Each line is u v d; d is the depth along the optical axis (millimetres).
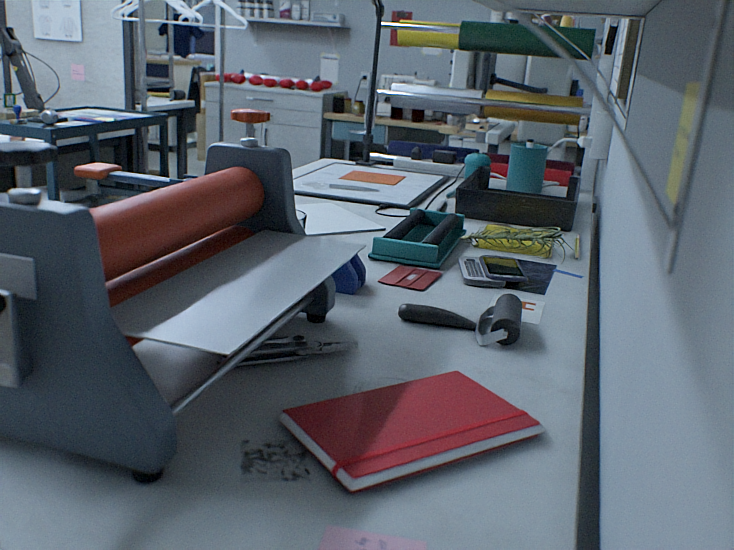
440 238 1255
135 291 680
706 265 329
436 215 1433
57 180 2544
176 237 710
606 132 1856
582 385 815
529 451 671
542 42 2053
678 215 420
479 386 756
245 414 699
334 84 5656
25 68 3341
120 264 630
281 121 5274
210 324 608
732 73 341
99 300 561
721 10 385
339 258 817
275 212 904
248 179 866
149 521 539
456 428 666
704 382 293
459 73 2792
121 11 3333
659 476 361
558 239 1453
